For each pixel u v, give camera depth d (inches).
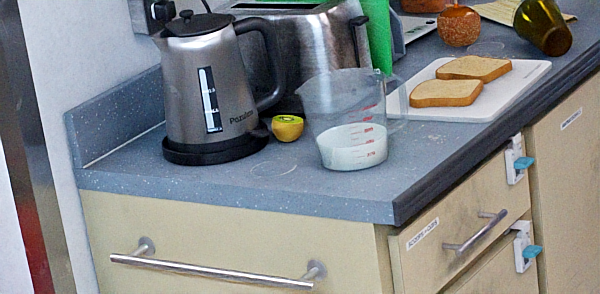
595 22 120.56
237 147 102.43
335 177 97.33
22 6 100.89
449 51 118.70
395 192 93.61
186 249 102.88
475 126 102.39
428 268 98.28
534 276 111.43
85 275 107.93
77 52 105.63
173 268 100.60
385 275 95.41
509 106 105.12
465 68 110.83
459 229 101.34
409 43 122.14
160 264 101.17
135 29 109.89
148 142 108.65
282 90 105.71
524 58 114.51
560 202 114.20
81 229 107.26
